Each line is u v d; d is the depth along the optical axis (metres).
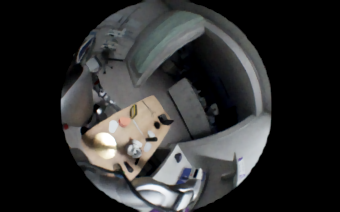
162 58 1.067
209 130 2.172
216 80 2.927
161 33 0.612
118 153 0.228
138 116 0.457
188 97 2.384
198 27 0.393
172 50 0.930
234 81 1.111
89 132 0.141
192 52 3.244
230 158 0.298
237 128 0.554
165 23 0.464
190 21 0.287
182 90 2.441
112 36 0.329
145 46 0.880
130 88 1.448
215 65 1.862
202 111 2.207
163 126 0.609
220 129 5.646
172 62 3.237
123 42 0.838
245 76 0.349
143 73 1.257
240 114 1.317
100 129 0.209
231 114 1.770
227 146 0.495
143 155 0.335
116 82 1.165
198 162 0.603
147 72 1.291
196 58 3.953
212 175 0.272
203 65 3.617
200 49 2.011
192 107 2.390
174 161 0.434
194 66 5.771
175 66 3.494
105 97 0.315
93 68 0.091
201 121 2.303
